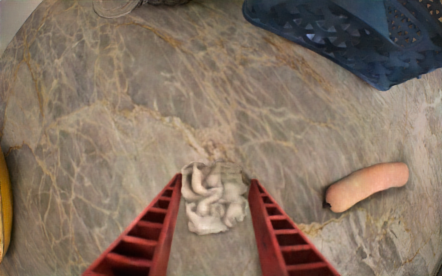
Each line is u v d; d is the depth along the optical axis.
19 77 0.157
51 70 0.160
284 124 0.163
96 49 0.165
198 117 0.160
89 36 0.167
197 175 0.131
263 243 0.092
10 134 0.148
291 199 0.155
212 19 0.175
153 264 0.063
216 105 0.162
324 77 0.172
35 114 0.153
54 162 0.148
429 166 0.167
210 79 0.165
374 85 0.172
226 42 0.171
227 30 0.173
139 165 0.152
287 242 0.089
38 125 0.152
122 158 0.152
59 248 0.137
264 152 0.159
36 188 0.143
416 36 0.130
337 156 0.162
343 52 0.171
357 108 0.170
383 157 0.164
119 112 0.158
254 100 0.165
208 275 0.143
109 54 0.165
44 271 0.131
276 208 0.105
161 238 0.076
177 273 0.142
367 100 0.172
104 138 0.154
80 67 0.162
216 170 0.135
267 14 0.155
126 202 0.148
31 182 0.143
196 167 0.137
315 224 0.152
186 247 0.145
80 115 0.155
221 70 0.167
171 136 0.157
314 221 0.153
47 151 0.149
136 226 0.083
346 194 0.133
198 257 0.145
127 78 0.162
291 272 0.066
